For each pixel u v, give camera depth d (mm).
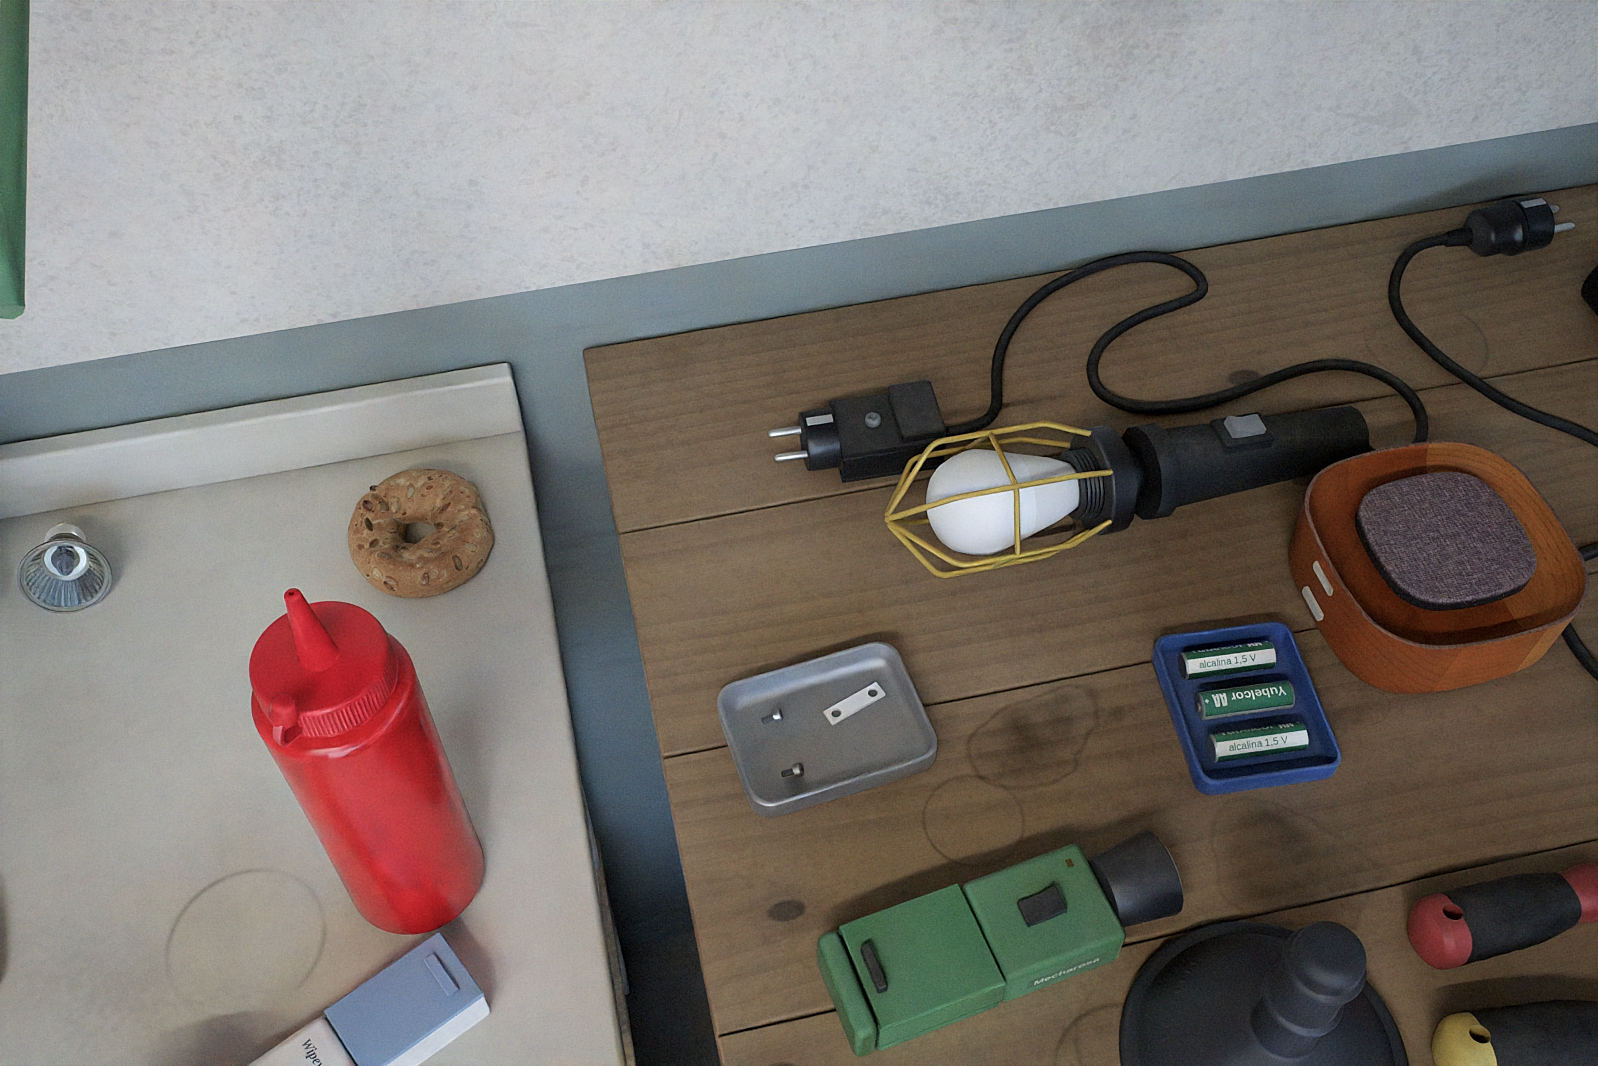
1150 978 737
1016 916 732
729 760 815
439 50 810
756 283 986
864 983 713
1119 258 1029
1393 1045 718
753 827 793
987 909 734
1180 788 805
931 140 928
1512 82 997
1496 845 786
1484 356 985
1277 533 903
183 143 818
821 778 806
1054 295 1018
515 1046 777
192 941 810
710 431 949
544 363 999
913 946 723
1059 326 1001
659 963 1694
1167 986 725
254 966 802
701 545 898
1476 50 969
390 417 978
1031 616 869
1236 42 922
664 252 950
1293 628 864
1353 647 822
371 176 860
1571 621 866
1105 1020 733
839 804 800
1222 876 776
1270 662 834
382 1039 754
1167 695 827
